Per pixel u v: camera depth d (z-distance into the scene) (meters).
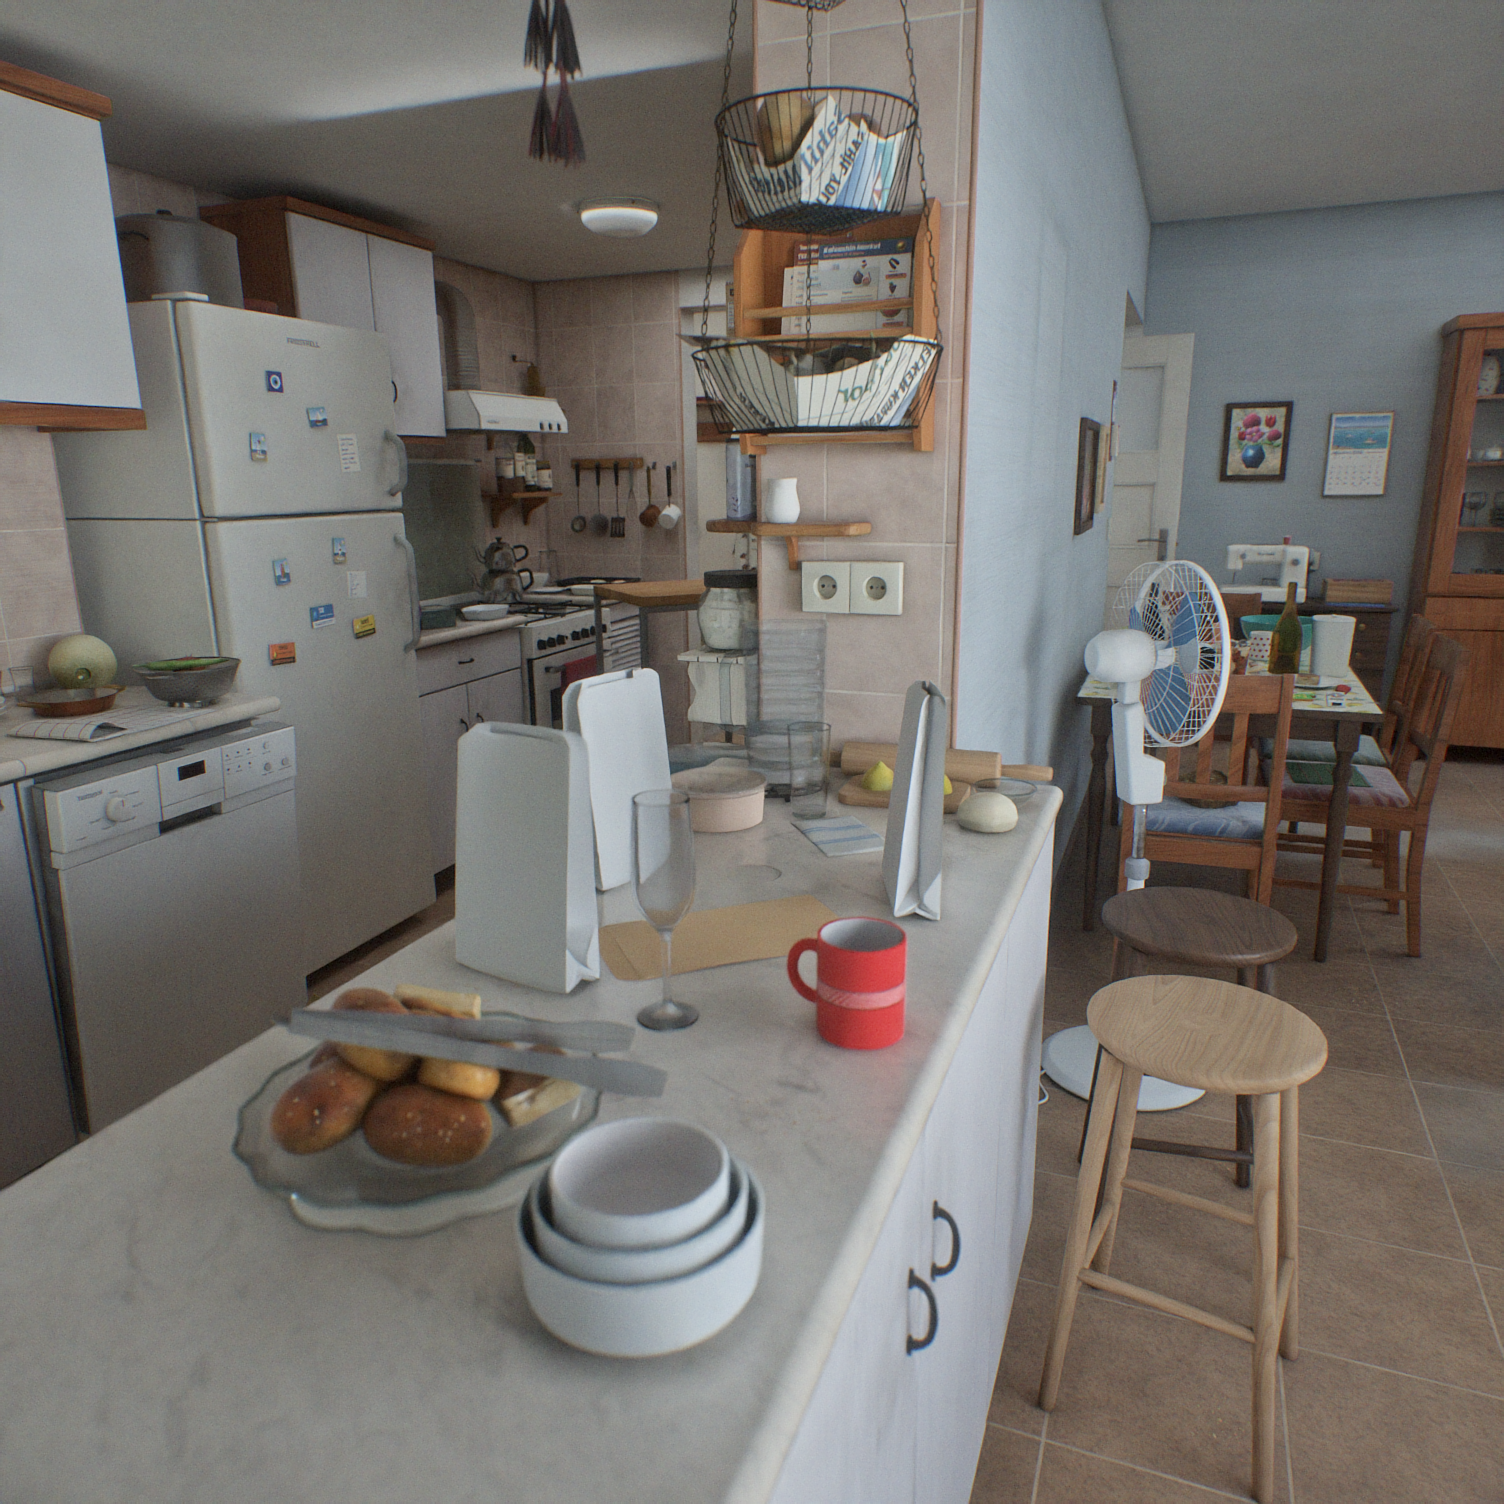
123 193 3.148
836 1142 0.856
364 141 2.912
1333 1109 2.509
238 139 2.889
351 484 3.126
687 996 1.097
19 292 2.282
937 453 1.769
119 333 2.494
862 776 1.818
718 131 1.311
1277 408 5.602
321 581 3.048
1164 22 3.089
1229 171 4.658
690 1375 0.638
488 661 3.951
